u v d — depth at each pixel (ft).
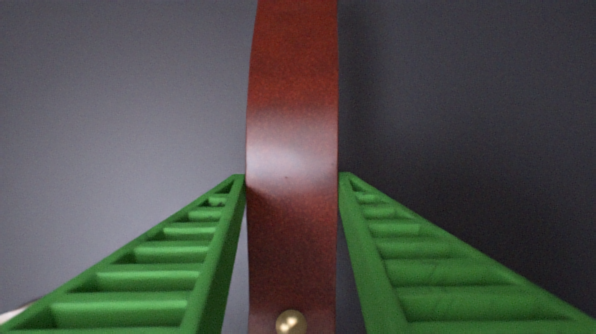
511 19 1.109
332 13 0.568
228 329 1.058
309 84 0.509
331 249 0.517
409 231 0.388
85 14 1.073
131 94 1.070
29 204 1.053
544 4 1.114
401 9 1.101
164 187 1.065
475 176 1.092
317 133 0.498
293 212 0.507
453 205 1.088
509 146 1.098
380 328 0.279
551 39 1.111
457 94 1.098
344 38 1.093
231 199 0.448
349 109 1.087
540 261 1.090
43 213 1.053
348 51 1.092
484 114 1.099
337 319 1.068
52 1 1.071
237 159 1.073
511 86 1.103
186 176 1.068
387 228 0.387
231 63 1.081
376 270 0.310
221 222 0.393
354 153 1.084
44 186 1.055
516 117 1.101
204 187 1.068
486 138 1.097
